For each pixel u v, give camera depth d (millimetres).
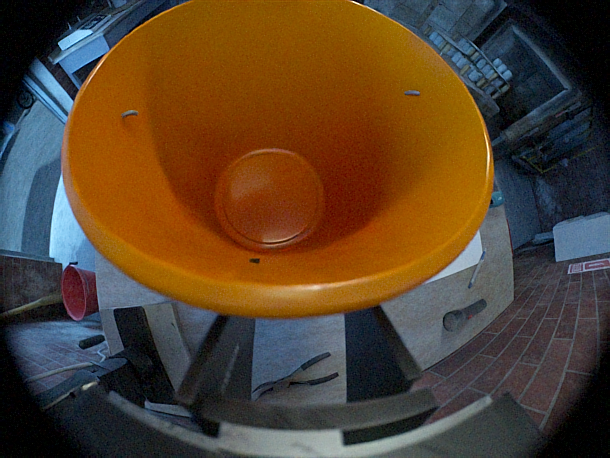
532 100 1254
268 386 262
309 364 284
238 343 59
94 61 549
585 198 936
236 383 51
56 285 558
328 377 287
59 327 357
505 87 958
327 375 294
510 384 143
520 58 865
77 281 615
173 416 211
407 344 334
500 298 428
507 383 151
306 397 278
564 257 456
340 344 310
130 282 252
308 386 284
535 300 357
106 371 98
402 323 340
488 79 974
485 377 209
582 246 318
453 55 1155
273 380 275
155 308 244
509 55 947
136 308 226
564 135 738
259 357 280
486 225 456
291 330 300
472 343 363
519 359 185
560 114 510
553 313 219
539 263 684
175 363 231
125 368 126
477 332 383
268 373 277
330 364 300
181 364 234
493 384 175
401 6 1119
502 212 502
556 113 608
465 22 900
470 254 411
